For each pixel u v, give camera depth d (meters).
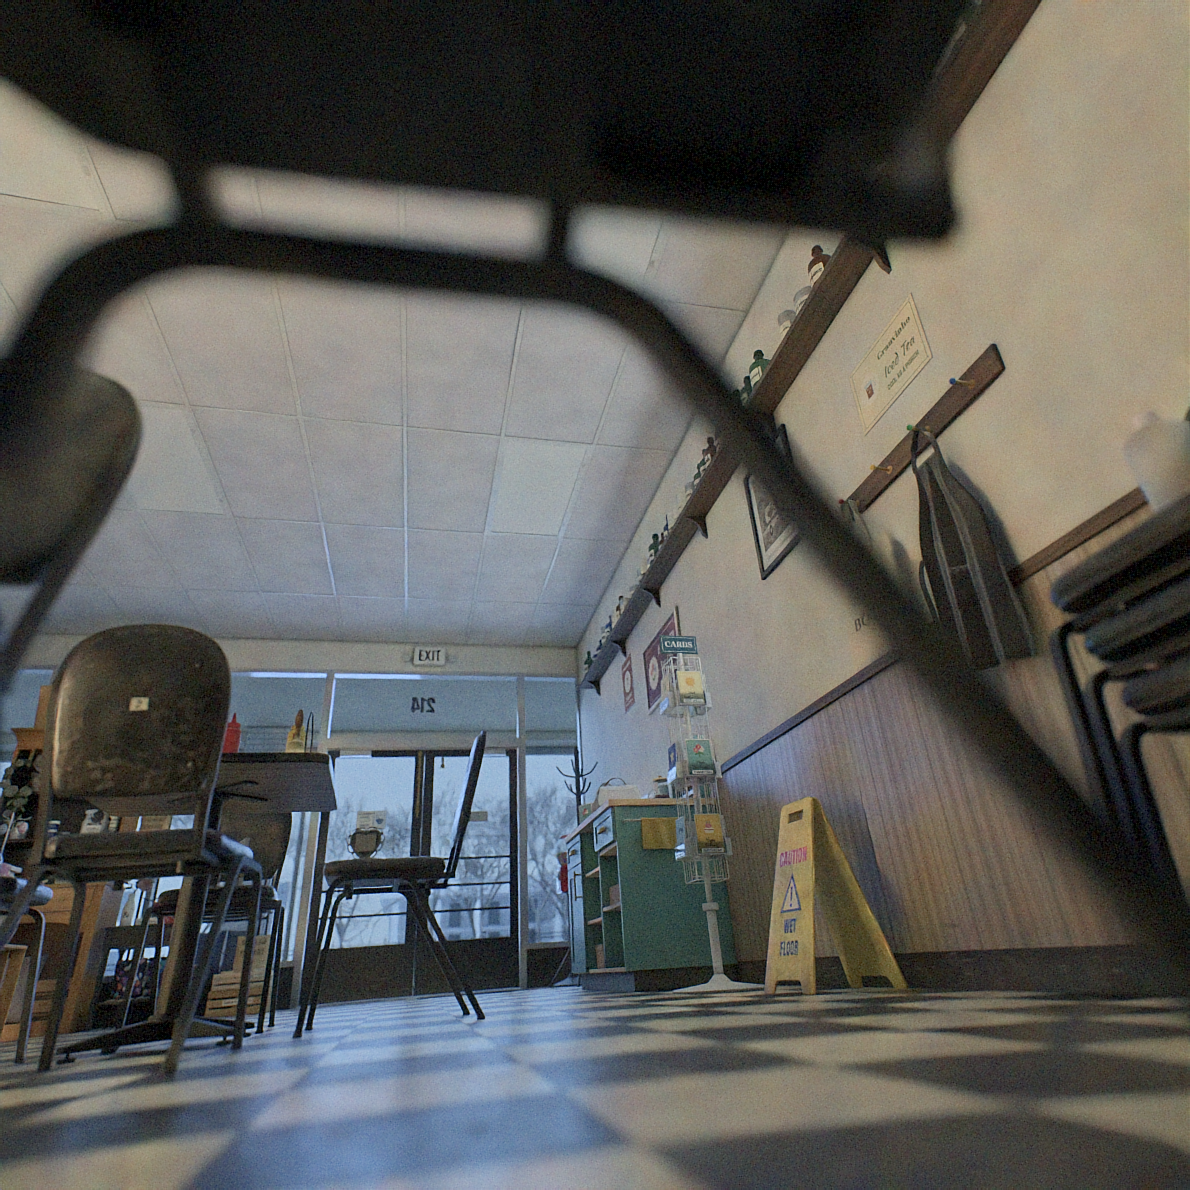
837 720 2.978
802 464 0.323
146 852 1.727
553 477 5.271
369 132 0.305
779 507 0.324
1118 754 1.162
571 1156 0.511
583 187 0.310
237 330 3.947
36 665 6.873
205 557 5.962
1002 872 2.132
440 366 4.251
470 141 0.310
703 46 0.285
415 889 2.334
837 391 3.101
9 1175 0.633
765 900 3.520
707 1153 0.495
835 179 0.314
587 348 4.194
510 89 0.293
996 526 2.208
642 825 3.911
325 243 0.335
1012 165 2.236
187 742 1.749
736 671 3.955
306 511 5.469
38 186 3.231
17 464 0.274
